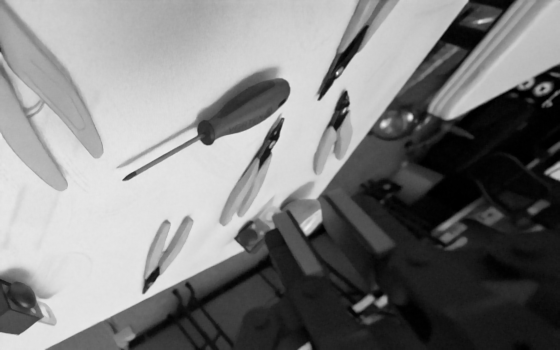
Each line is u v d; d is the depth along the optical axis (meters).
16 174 0.163
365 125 0.370
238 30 0.171
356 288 2.261
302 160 0.347
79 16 0.125
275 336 0.088
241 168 0.287
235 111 0.196
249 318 0.097
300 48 0.209
